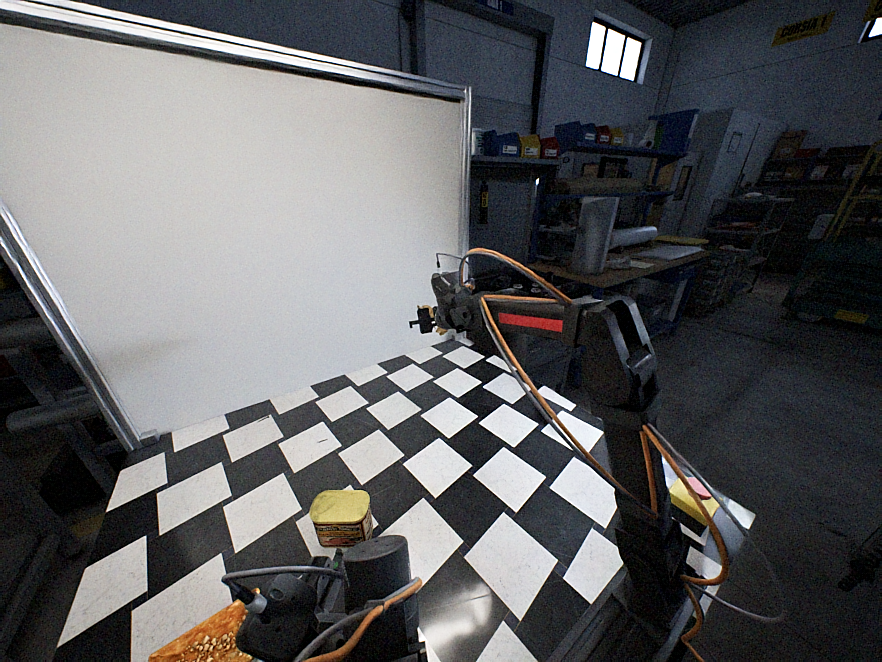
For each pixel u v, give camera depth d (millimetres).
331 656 178
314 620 277
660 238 3313
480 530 571
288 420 845
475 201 1837
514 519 589
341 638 268
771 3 6764
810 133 6728
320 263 877
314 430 810
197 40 579
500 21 5459
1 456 1101
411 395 942
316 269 876
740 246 6359
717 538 298
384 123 843
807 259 3375
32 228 565
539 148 1676
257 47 629
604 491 642
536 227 2315
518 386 980
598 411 385
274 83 684
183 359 769
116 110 572
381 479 672
